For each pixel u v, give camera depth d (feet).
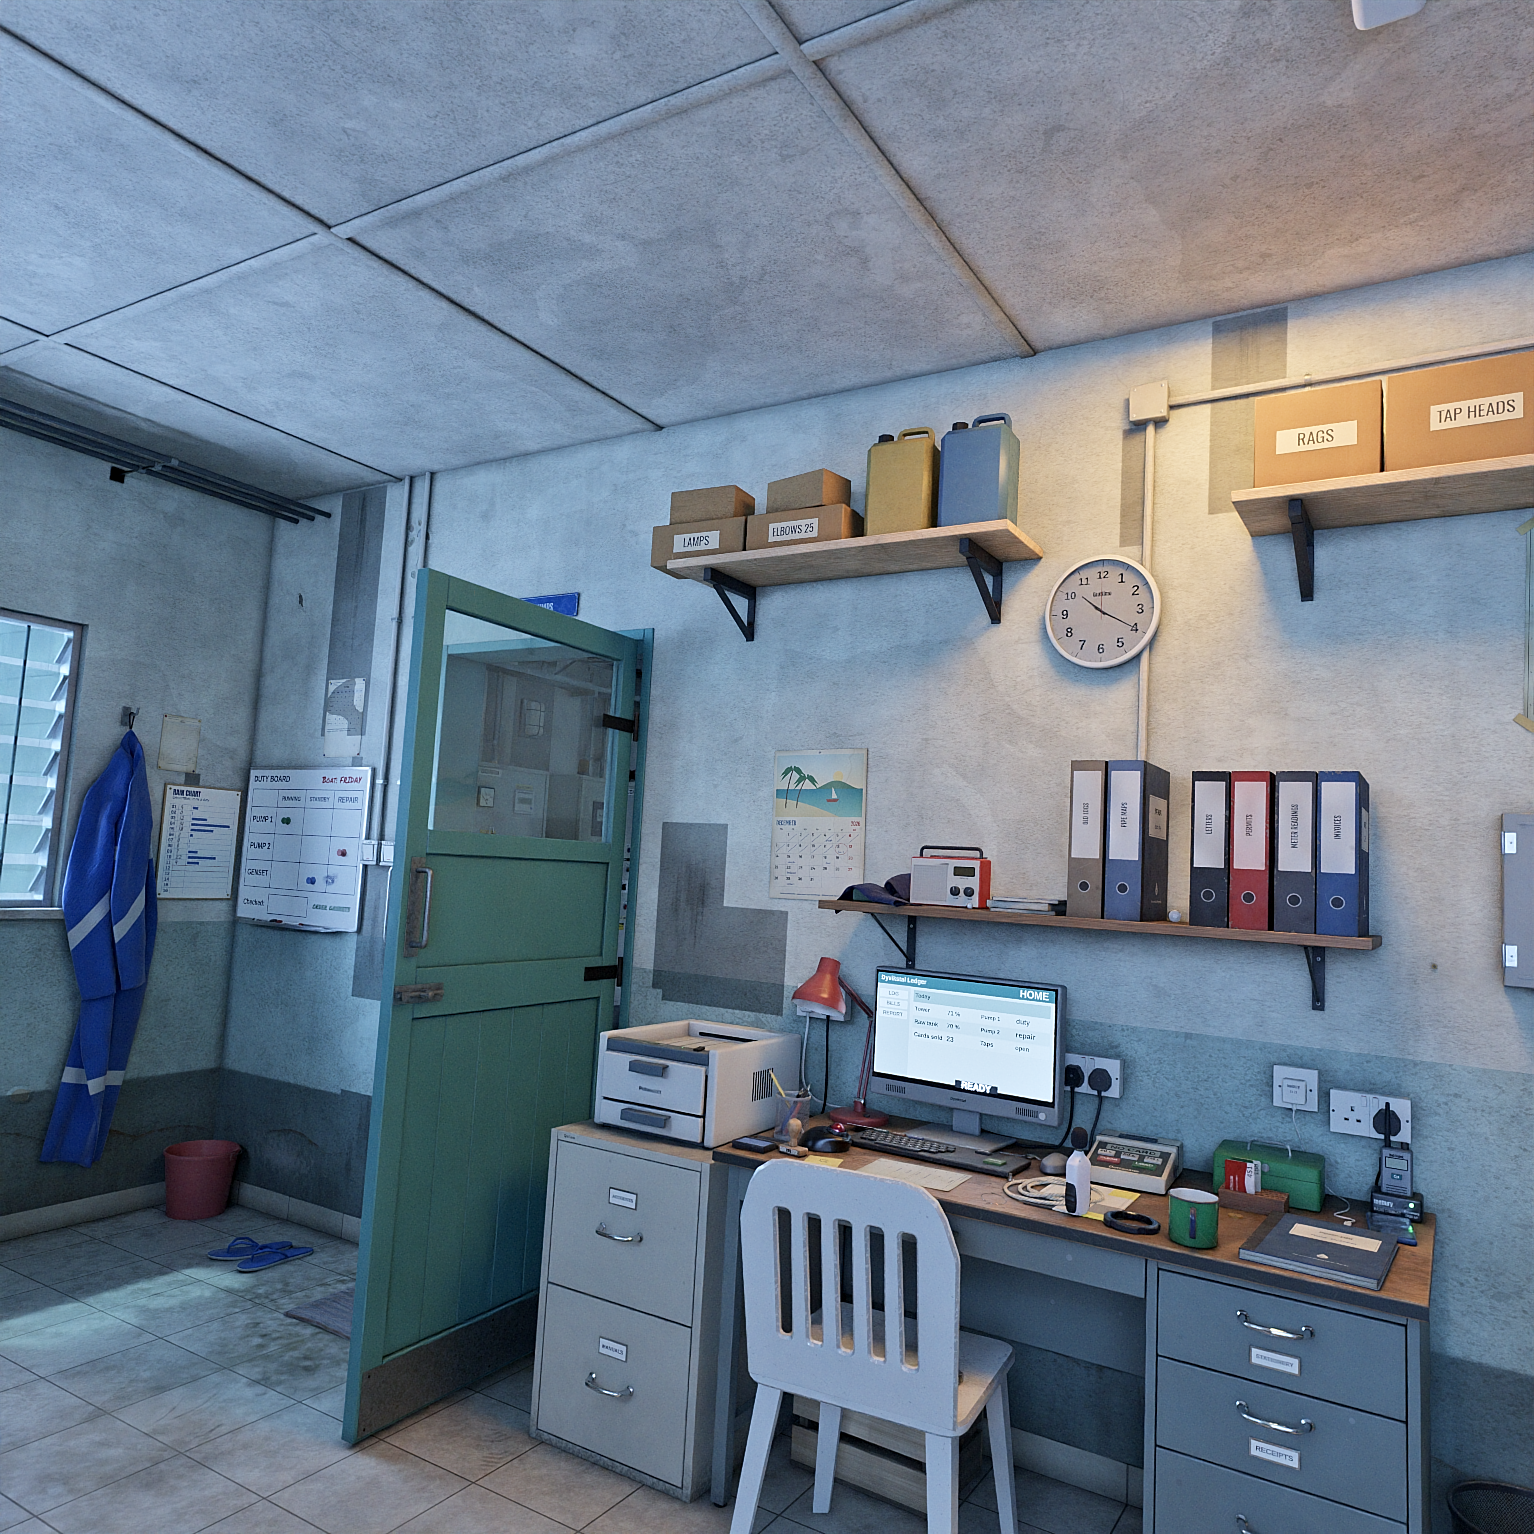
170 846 13.887
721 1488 7.926
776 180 7.436
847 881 10.035
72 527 12.949
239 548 14.701
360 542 14.139
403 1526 7.527
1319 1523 6.003
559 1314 8.739
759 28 6.085
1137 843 7.853
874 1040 9.219
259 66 6.645
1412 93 6.352
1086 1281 6.747
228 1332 10.333
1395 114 6.525
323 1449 8.427
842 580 10.406
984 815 9.436
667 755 11.251
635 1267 8.416
